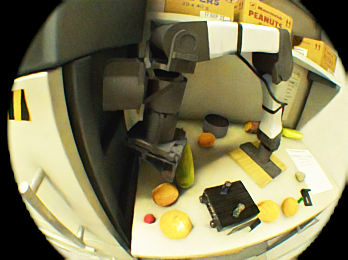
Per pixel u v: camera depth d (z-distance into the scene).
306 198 0.382
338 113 0.473
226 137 0.668
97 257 0.550
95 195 0.228
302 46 0.470
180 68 0.180
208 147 0.594
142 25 0.470
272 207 0.330
